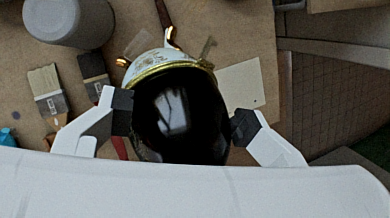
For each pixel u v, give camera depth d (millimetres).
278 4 1046
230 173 66
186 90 104
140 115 103
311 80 1397
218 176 63
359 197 76
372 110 1746
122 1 298
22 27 268
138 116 104
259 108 430
